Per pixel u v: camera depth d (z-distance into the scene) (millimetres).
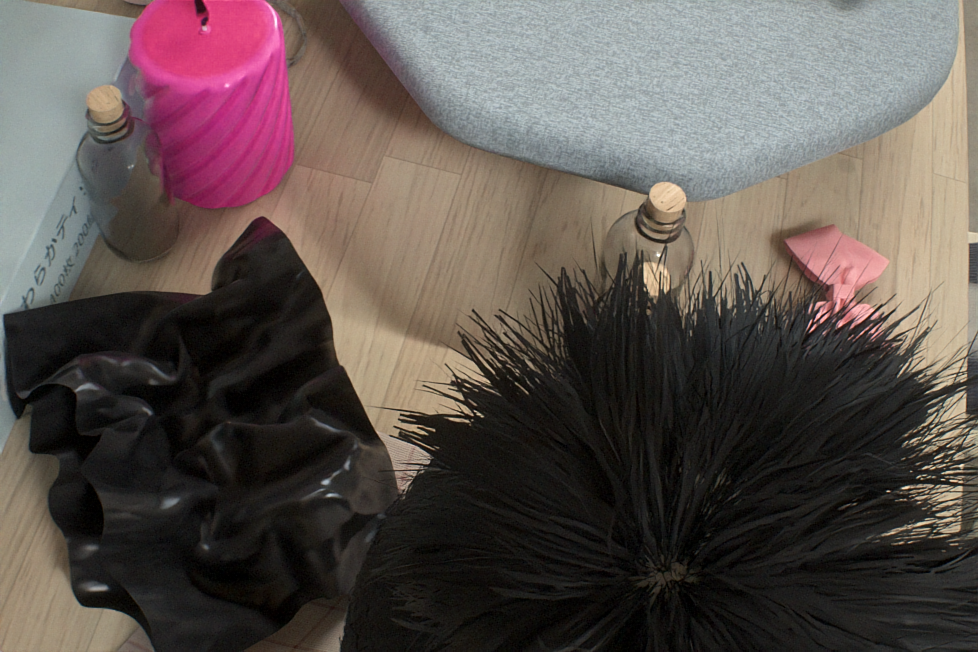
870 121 515
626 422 207
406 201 567
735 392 201
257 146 528
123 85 530
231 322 490
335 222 557
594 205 575
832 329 211
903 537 187
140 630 440
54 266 495
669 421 207
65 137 497
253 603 446
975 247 1323
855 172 603
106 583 431
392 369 516
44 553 454
